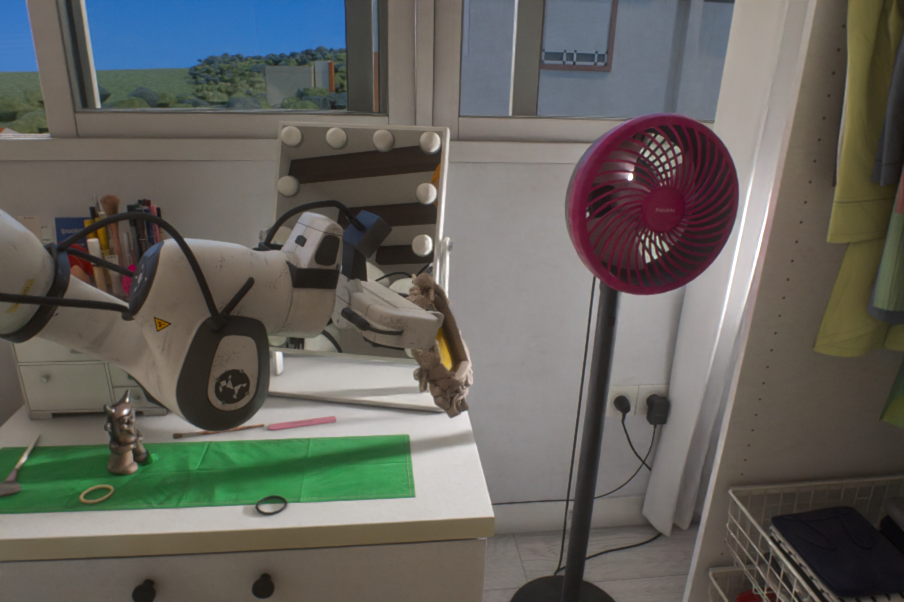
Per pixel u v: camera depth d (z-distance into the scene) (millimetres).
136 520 847
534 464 1550
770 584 1002
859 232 844
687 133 855
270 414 1117
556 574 1480
